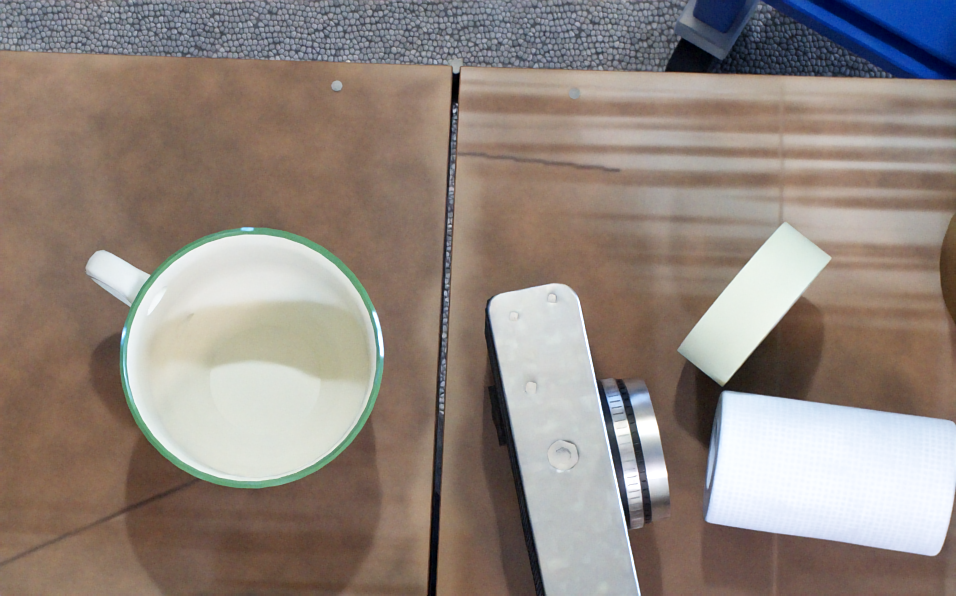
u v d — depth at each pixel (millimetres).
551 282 859
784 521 810
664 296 856
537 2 1631
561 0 1630
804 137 859
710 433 849
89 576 857
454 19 1633
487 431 854
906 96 859
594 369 854
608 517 782
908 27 1389
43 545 860
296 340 855
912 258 851
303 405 852
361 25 1637
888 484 798
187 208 872
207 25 1645
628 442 787
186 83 878
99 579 857
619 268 858
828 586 839
